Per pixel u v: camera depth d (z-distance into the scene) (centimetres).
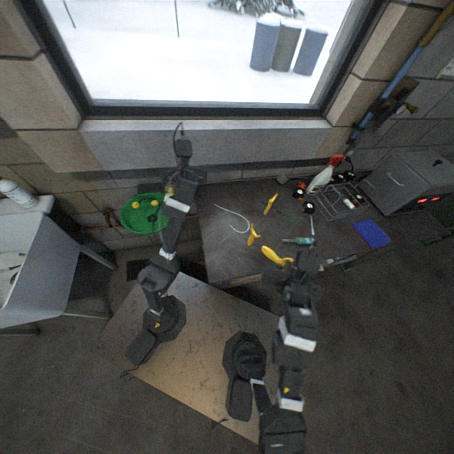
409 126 115.4
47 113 60.0
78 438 101.6
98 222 126.6
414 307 167.3
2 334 102.5
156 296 54.7
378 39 66.6
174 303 86.3
